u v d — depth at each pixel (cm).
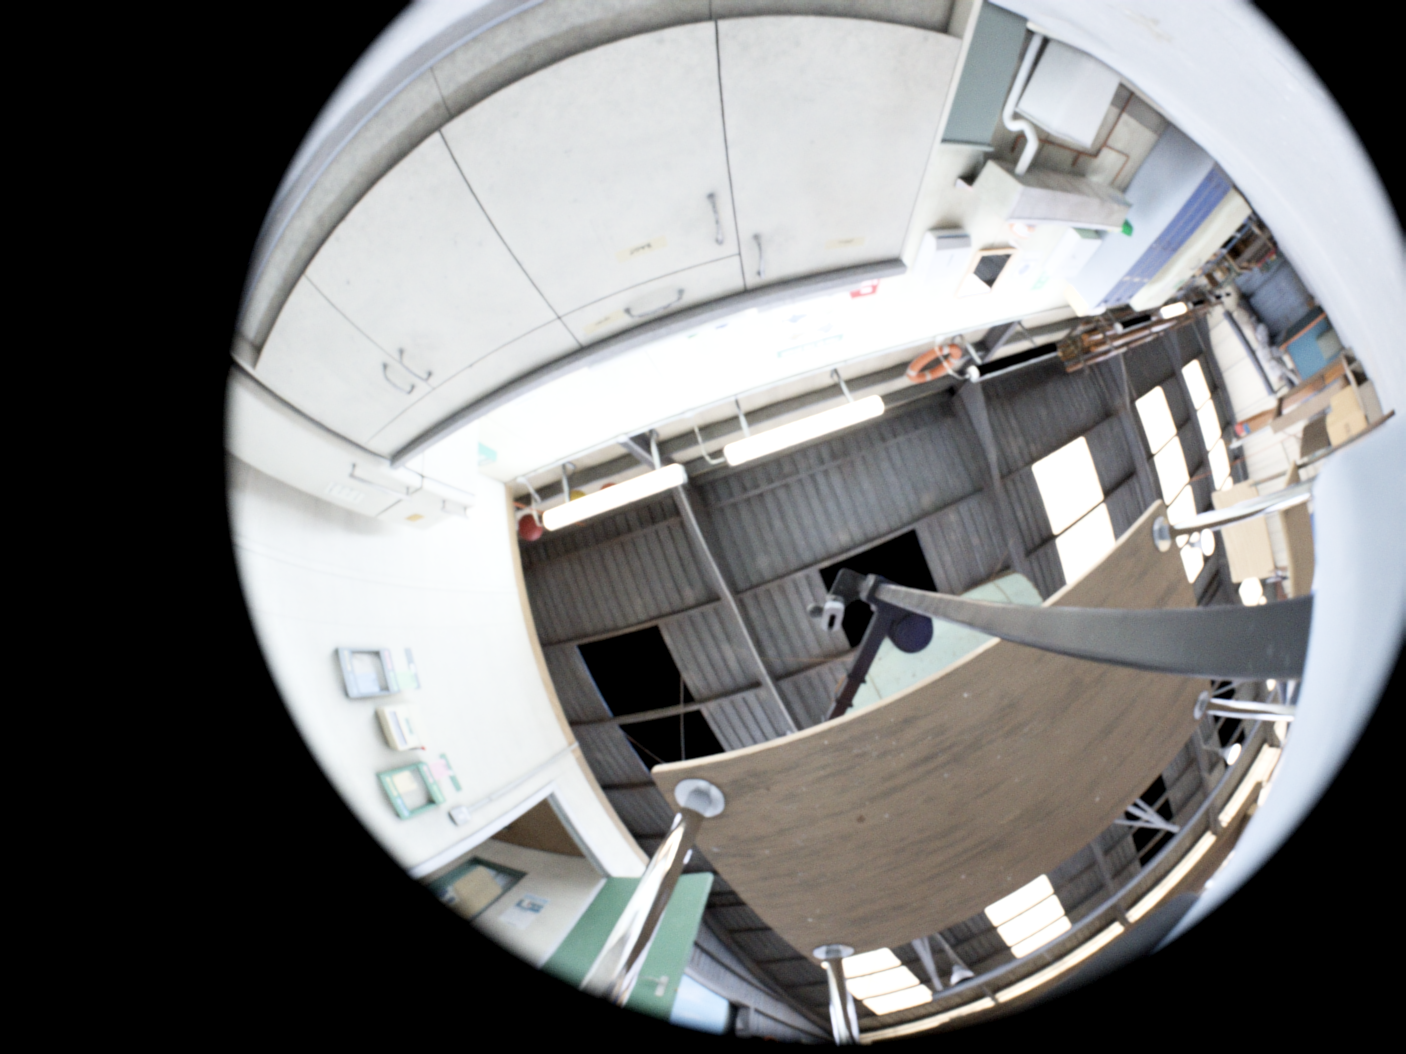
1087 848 265.8
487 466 177.6
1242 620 7.2
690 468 377.3
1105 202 125.1
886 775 40.7
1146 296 264.9
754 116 48.0
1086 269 233.1
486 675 110.6
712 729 372.4
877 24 34.0
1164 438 618.7
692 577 417.0
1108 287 219.8
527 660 153.3
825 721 72.5
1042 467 536.2
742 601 424.0
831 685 414.5
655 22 25.3
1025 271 238.6
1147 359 658.7
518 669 140.3
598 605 386.7
